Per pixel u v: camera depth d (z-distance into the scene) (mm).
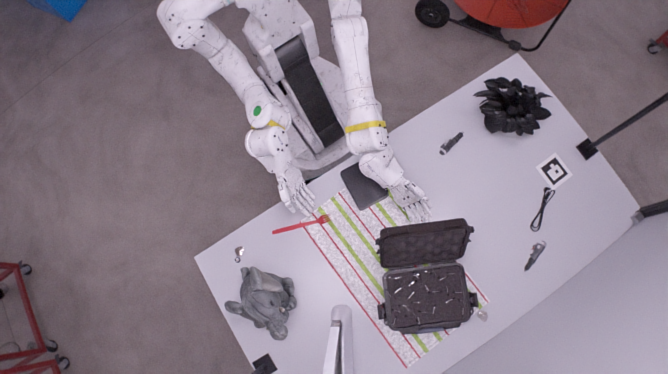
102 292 1924
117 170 2090
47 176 2142
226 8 2285
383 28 2126
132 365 1812
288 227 1166
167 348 1817
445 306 1001
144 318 1866
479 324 1048
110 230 2005
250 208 1948
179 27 792
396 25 2122
